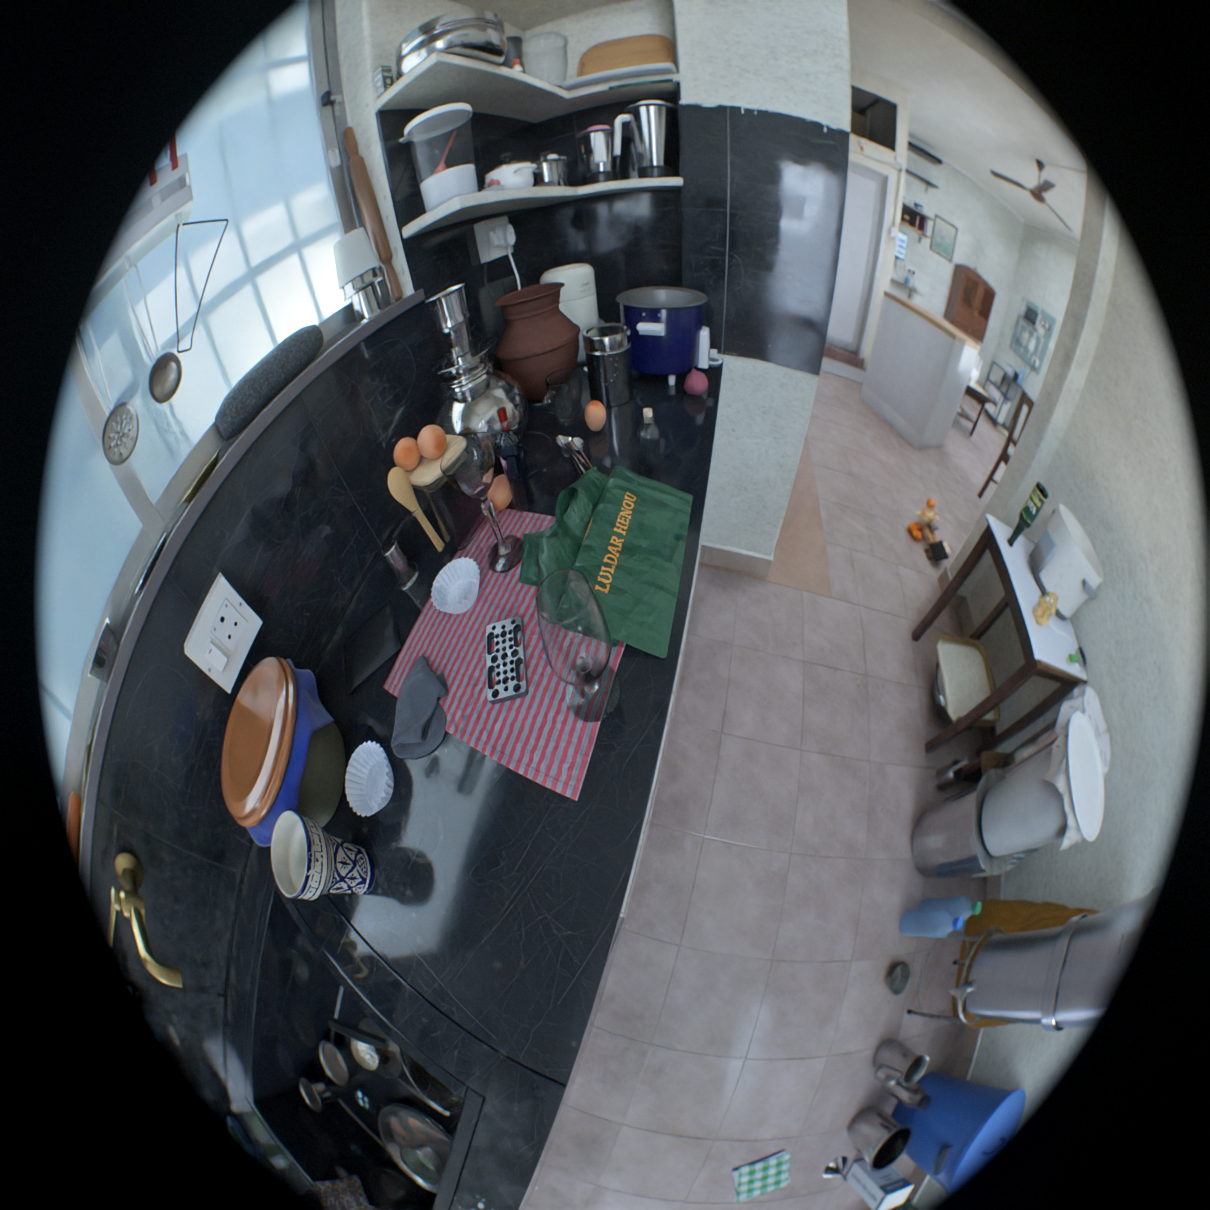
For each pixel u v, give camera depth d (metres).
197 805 0.155
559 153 0.588
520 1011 0.201
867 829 0.834
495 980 0.218
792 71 0.222
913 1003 0.432
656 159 0.509
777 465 1.046
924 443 1.926
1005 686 0.546
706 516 1.309
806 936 0.699
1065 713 0.328
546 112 0.457
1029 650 0.463
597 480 0.523
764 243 0.589
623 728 0.355
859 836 0.828
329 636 0.447
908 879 0.695
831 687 1.123
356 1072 0.179
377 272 0.365
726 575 1.437
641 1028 0.614
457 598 0.465
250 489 0.261
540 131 0.532
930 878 0.665
